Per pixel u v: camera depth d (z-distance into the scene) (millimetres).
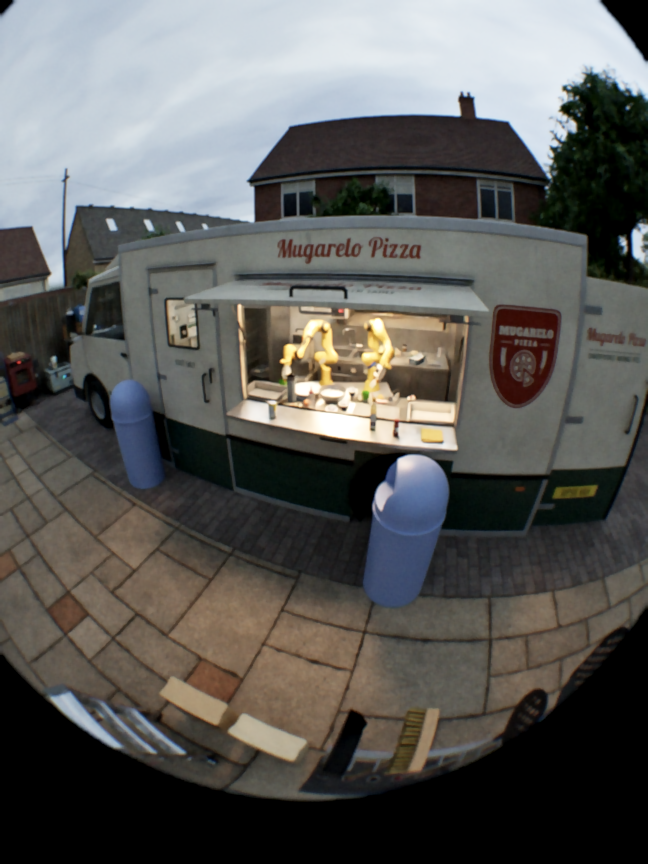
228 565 2034
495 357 1847
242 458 2787
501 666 914
